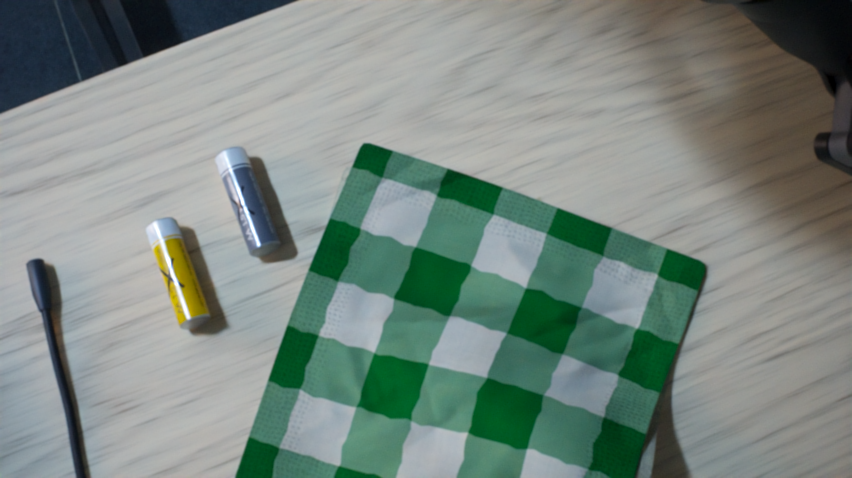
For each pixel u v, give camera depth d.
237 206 0.689
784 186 0.702
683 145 0.709
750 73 0.720
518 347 0.667
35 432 0.669
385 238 0.694
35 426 0.670
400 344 0.674
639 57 0.723
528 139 0.711
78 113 0.718
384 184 0.702
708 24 0.729
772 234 0.695
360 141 0.711
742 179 0.703
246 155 0.700
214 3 1.737
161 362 0.679
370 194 0.701
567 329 0.676
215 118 0.716
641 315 0.681
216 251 0.695
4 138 0.714
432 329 0.675
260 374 0.677
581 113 0.715
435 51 0.725
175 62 0.725
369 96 0.718
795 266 0.690
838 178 0.703
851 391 0.671
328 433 0.666
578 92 0.718
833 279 0.688
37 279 0.683
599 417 0.646
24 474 0.663
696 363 0.676
